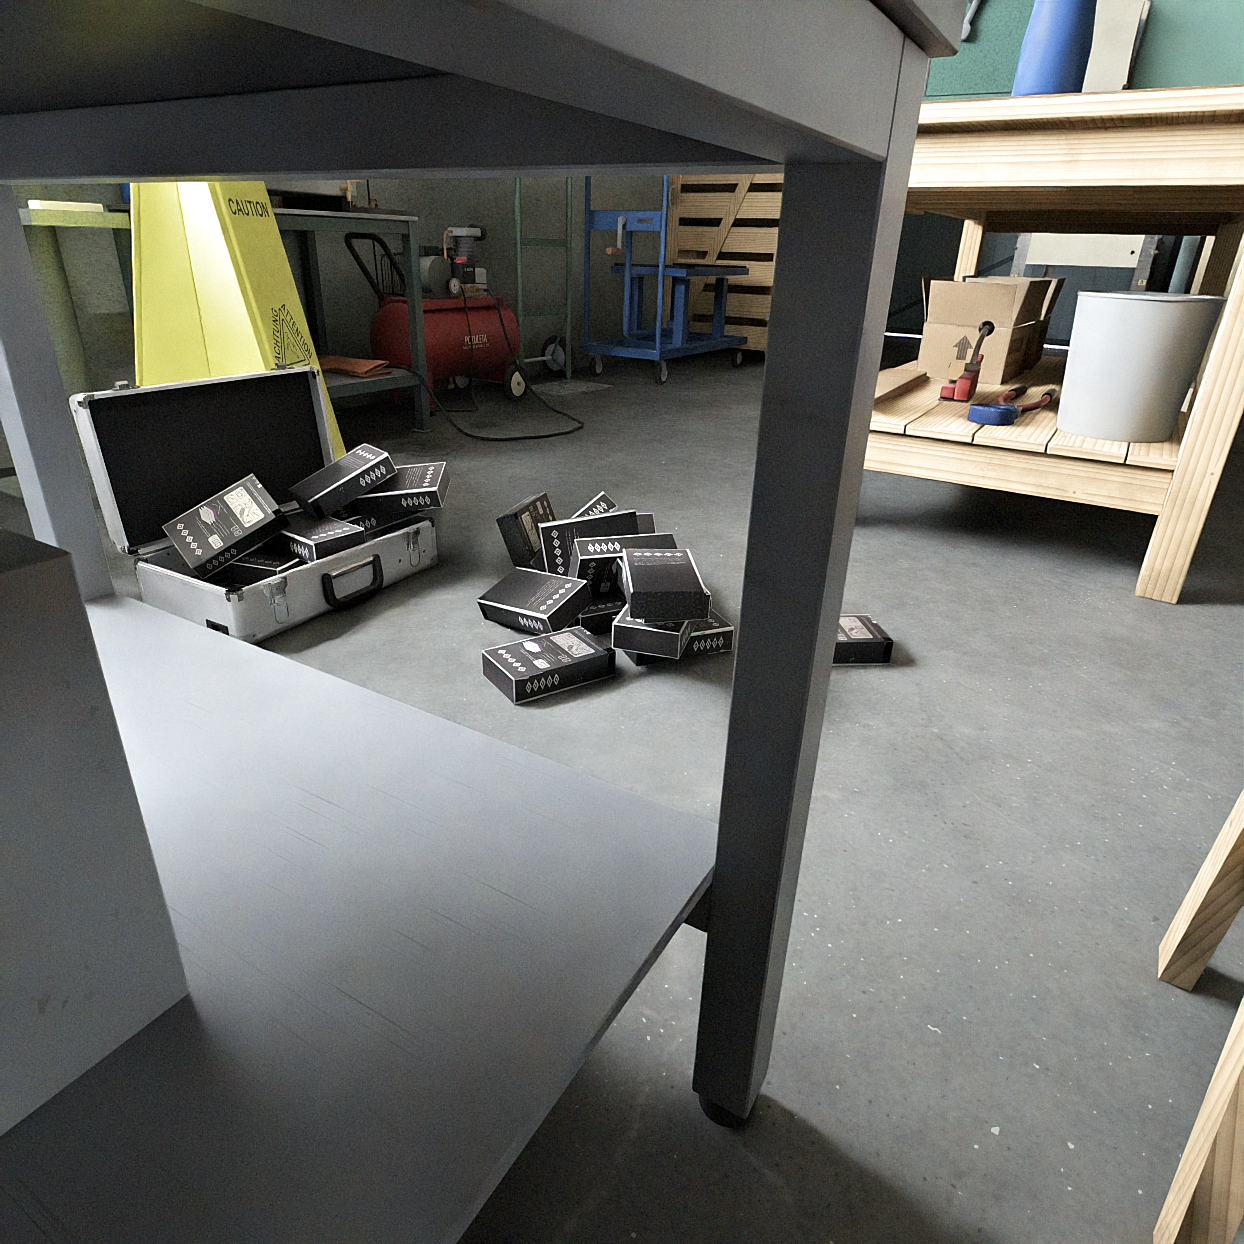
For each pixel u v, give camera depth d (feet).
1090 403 5.326
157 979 1.323
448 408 10.414
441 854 1.723
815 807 3.143
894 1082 2.108
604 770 3.325
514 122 1.346
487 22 0.460
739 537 6.070
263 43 1.206
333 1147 1.162
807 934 2.557
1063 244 12.281
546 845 1.758
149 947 1.296
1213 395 4.656
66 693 1.088
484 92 1.355
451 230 9.979
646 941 1.523
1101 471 5.141
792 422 1.282
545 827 1.812
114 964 1.249
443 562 5.422
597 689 3.930
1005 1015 2.304
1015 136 4.785
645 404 11.089
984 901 2.710
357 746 2.080
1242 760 3.527
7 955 1.105
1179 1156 1.954
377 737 2.120
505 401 10.991
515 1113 1.215
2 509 6.173
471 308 10.155
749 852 1.636
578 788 1.945
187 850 1.711
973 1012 2.310
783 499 1.335
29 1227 1.057
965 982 2.405
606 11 0.517
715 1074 1.931
